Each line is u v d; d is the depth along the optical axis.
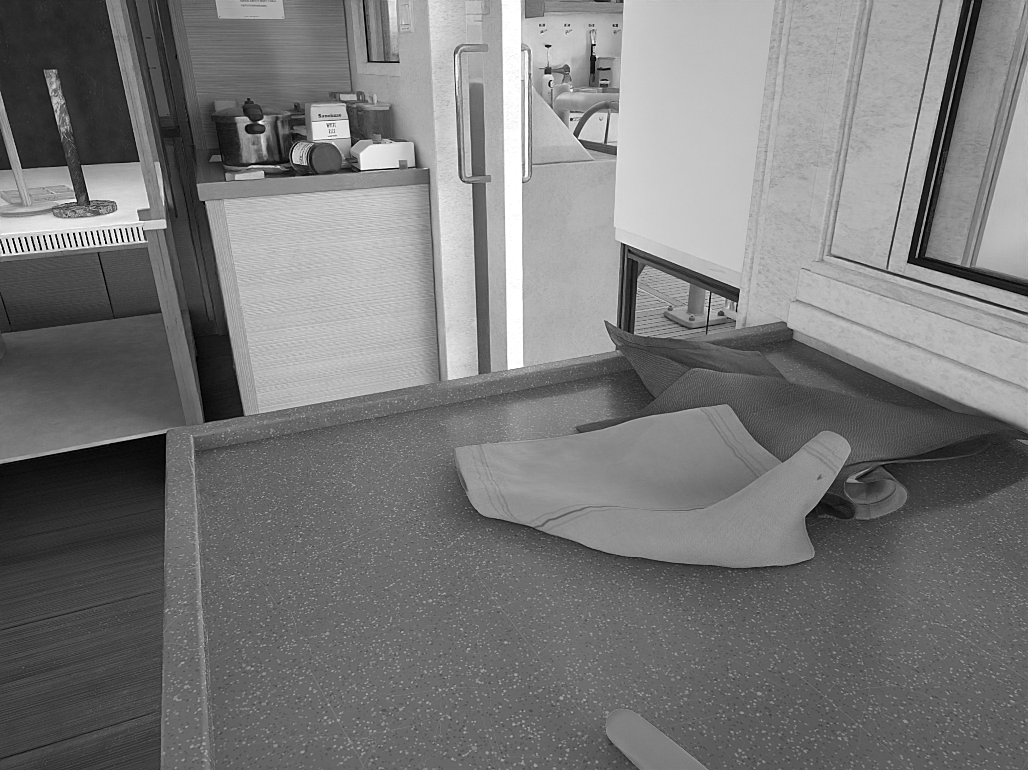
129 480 2.289
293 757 0.327
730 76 1.331
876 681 0.363
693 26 1.397
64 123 1.829
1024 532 0.474
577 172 2.261
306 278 1.916
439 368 2.176
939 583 0.429
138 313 3.289
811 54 0.704
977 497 0.511
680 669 0.371
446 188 1.879
